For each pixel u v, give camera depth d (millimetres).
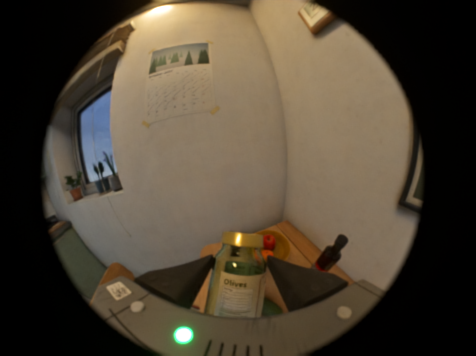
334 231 202
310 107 229
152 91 220
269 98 333
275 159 413
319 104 192
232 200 415
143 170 293
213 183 376
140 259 385
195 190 366
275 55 235
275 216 511
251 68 276
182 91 254
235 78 281
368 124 79
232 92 298
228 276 59
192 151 327
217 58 235
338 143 177
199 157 339
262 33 192
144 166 291
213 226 429
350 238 139
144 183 306
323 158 241
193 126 305
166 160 311
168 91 239
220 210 414
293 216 431
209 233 435
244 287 52
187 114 287
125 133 233
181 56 195
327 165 230
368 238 83
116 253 323
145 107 232
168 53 172
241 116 333
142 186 306
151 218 346
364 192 116
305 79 191
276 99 340
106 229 276
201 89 269
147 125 255
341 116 142
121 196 283
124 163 261
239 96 308
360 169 125
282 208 508
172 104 260
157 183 321
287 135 389
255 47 236
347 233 153
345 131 146
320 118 210
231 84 287
